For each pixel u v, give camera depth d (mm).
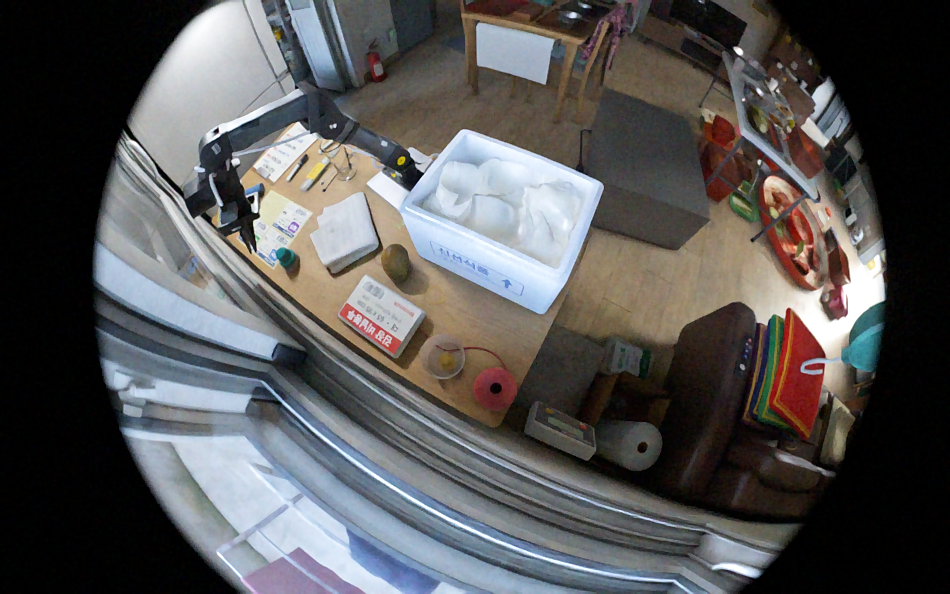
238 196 450
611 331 1492
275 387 368
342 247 795
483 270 678
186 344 220
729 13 1693
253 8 535
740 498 550
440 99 2107
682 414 975
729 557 236
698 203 1331
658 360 1434
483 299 771
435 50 2430
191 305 217
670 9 2199
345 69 2021
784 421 700
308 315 840
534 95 2138
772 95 1408
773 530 349
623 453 835
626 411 1340
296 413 361
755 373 876
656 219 1462
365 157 942
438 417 476
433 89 2161
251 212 488
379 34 1986
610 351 1400
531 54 1501
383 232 836
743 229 1749
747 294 1568
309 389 426
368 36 1871
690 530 357
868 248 1515
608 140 1455
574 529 376
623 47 2618
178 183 629
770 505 506
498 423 665
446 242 639
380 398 458
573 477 589
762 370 839
